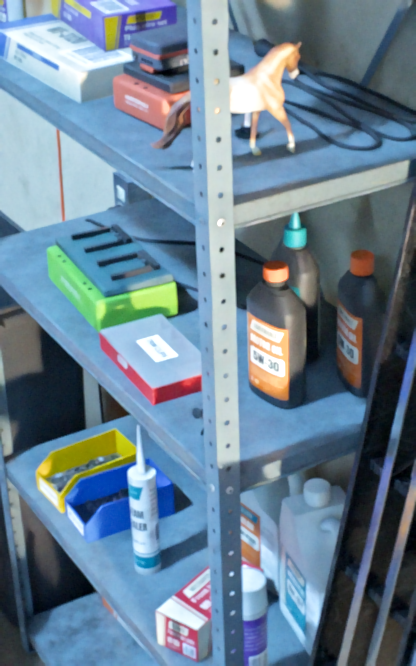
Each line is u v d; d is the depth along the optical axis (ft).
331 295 8.243
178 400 7.236
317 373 7.424
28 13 11.215
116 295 7.805
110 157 6.689
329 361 7.529
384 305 6.964
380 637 6.823
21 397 9.806
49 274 8.442
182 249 8.806
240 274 8.472
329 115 6.847
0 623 10.857
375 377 6.670
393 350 6.645
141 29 7.400
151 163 6.427
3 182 12.842
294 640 8.015
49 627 10.405
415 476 6.503
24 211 12.547
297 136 6.663
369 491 6.967
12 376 9.687
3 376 9.525
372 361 7.080
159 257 8.717
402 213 7.372
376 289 6.945
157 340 7.562
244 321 7.953
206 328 6.224
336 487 7.891
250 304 7.010
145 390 7.249
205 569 8.221
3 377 9.528
